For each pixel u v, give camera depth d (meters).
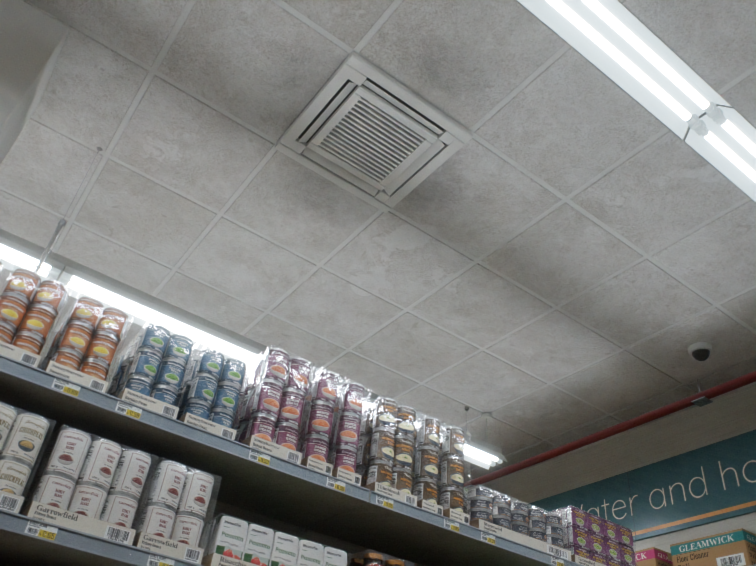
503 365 4.313
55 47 2.556
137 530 1.634
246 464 1.808
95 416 1.656
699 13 2.361
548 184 3.073
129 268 3.859
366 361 4.425
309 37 2.585
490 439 5.166
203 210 3.414
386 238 3.457
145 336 1.807
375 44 2.582
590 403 4.608
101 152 3.165
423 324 4.034
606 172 2.985
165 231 3.571
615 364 4.189
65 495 1.501
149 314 3.682
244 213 3.403
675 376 4.246
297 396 1.988
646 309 3.724
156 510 1.603
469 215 3.270
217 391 1.875
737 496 4.005
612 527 2.597
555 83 2.645
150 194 3.356
